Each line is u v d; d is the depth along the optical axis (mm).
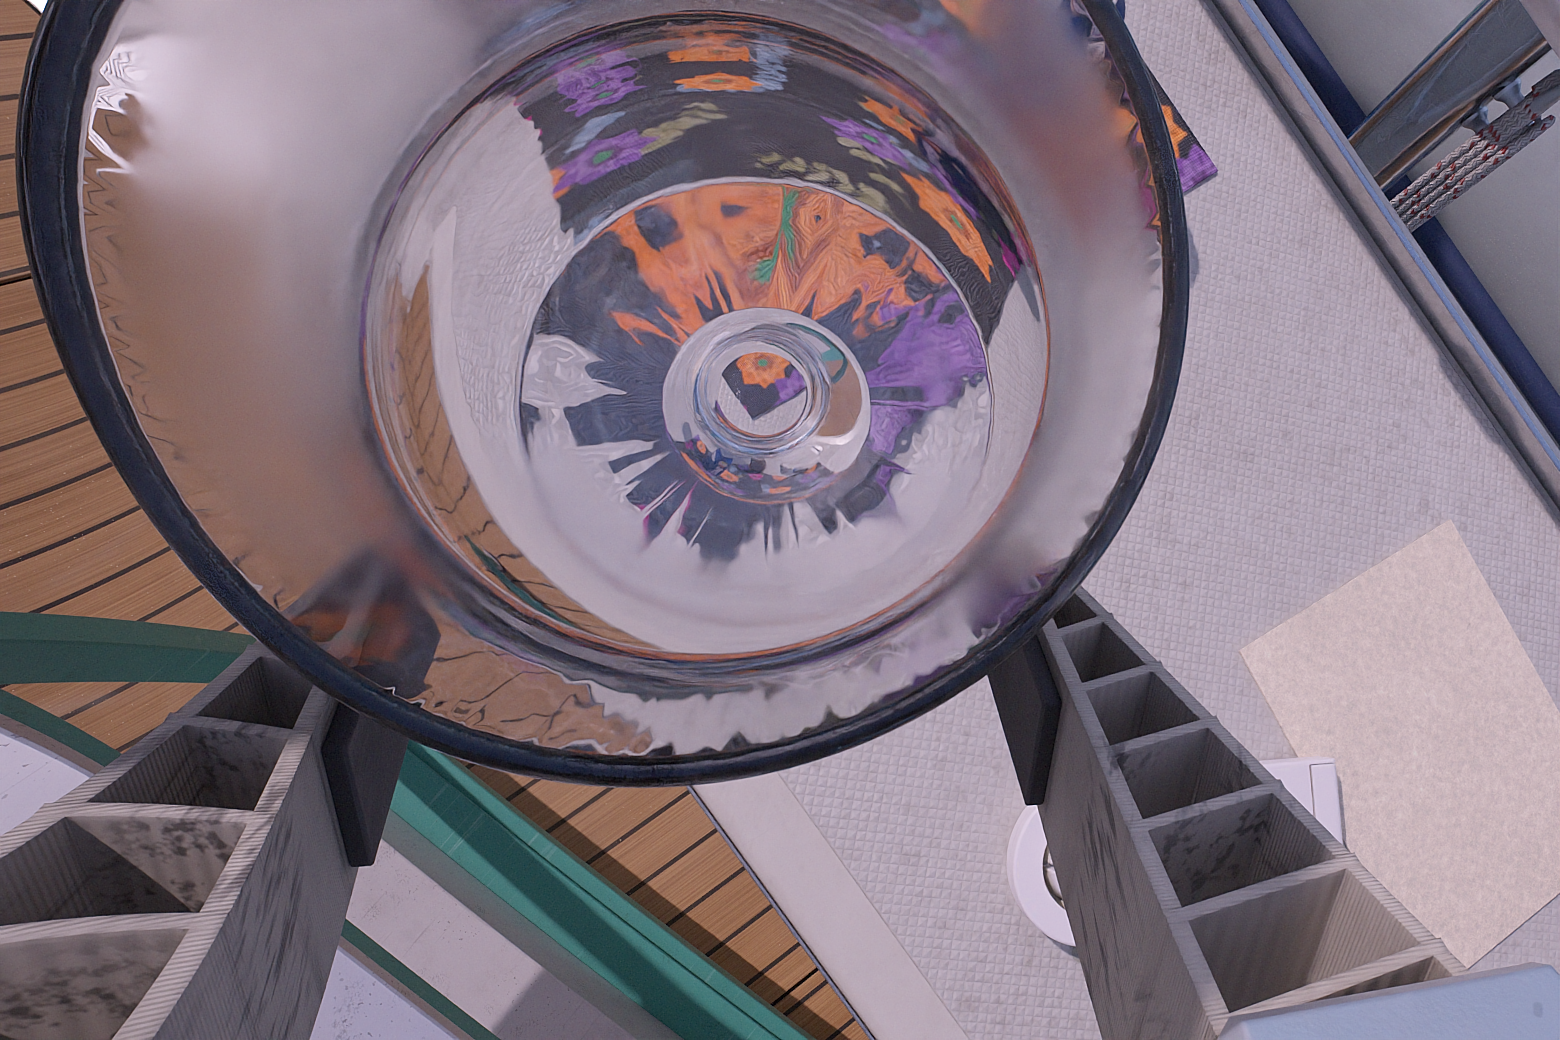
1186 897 100
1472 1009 77
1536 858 640
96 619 721
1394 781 622
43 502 1187
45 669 672
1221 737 105
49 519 1186
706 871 1325
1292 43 1615
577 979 1023
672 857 1317
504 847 1077
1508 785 643
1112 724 113
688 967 1121
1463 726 641
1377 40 1554
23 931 68
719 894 1325
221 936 69
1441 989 78
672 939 1121
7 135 1240
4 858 73
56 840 76
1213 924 86
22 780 542
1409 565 648
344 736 89
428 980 953
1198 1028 78
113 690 1176
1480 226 1585
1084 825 103
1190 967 80
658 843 1315
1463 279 1626
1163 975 84
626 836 1306
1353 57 1583
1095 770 100
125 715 1175
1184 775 107
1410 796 623
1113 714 112
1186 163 649
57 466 1195
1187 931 83
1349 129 1623
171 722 84
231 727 85
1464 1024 75
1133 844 90
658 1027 1070
